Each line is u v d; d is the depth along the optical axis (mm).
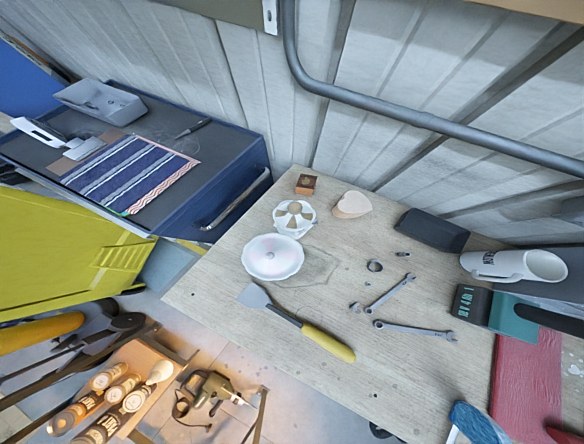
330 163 360
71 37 347
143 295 1112
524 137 177
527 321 234
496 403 253
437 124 189
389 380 267
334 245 343
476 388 265
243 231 351
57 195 1364
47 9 303
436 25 134
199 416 906
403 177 305
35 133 310
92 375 962
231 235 348
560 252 271
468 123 186
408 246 344
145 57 308
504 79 152
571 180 203
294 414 914
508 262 258
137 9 230
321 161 368
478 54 138
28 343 742
